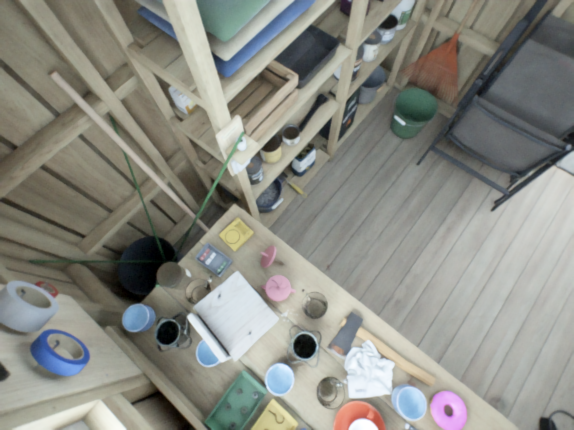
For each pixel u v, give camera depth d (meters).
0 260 1.154
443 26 1.998
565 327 1.948
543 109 1.708
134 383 0.933
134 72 1.132
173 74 0.950
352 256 2.123
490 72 1.736
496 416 1.027
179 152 1.713
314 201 2.266
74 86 1.085
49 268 1.414
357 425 1.010
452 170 2.329
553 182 2.280
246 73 0.946
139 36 1.005
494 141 1.901
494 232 2.161
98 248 1.575
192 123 1.320
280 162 1.657
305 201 2.267
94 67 1.100
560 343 1.918
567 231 2.154
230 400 1.053
